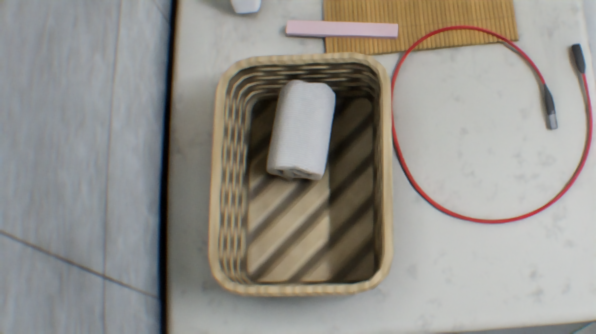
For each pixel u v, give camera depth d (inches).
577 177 31.68
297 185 31.32
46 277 20.84
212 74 32.92
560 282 30.51
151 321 29.34
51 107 22.05
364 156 31.73
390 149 29.08
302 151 29.57
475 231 31.08
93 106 25.33
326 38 33.30
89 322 23.51
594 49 36.20
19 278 19.21
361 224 30.89
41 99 21.39
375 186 31.20
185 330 29.64
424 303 30.18
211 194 28.35
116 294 26.08
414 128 32.33
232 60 33.13
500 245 30.92
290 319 29.89
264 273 30.22
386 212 28.28
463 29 33.51
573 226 31.19
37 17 21.25
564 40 33.64
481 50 33.43
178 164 31.69
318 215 30.96
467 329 30.07
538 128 32.41
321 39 33.48
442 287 30.39
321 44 33.40
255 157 31.64
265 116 32.18
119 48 28.02
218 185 28.54
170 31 34.46
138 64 30.06
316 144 29.83
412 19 33.62
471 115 32.54
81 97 24.35
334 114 32.25
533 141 32.24
